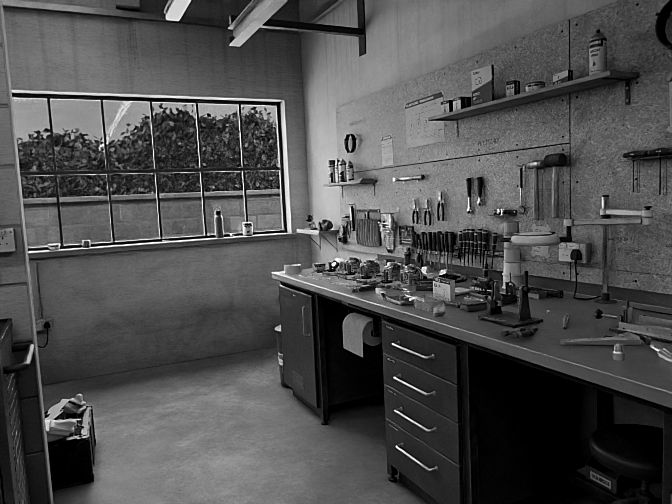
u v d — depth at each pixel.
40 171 4.490
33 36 4.300
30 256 4.367
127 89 4.621
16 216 2.105
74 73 4.441
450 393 2.165
